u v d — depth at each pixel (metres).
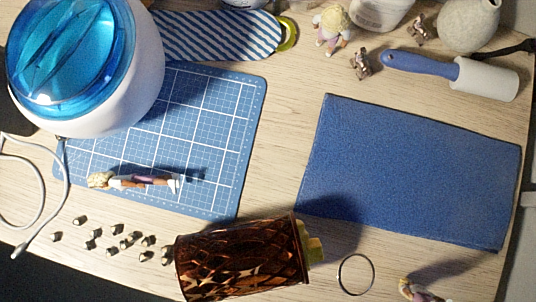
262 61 0.581
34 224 0.564
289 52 0.582
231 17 0.580
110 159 0.568
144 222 0.566
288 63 0.581
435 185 0.563
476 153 0.566
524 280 0.572
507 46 0.586
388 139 0.566
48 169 0.570
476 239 0.556
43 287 1.417
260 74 0.580
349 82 0.580
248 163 0.572
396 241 0.566
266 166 0.572
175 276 0.552
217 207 0.564
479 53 0.575
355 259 0.564
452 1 0.508
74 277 1.421
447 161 0.565
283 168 0.572
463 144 0.567
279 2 0.543
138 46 0.424
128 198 0.564
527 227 0.605
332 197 0.560
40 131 0.573
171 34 0.573
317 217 0.567
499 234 0.555
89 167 0.567
